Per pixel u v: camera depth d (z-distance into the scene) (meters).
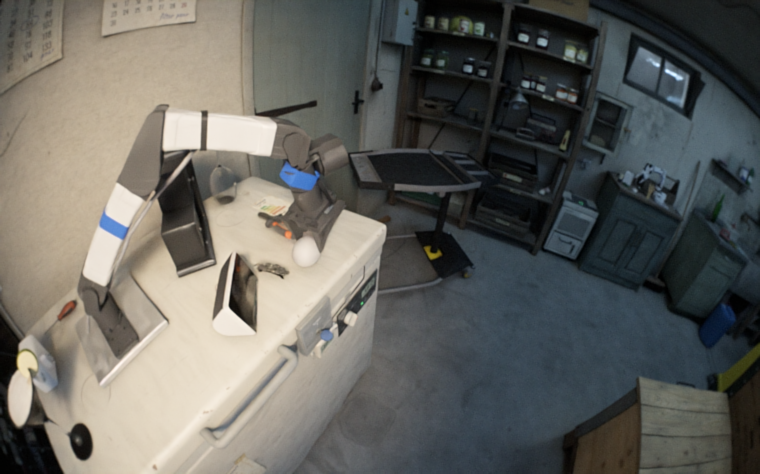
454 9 1.850
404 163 1.554
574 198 1.965
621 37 1.312
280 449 0.592
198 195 0.648
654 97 1.442
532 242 2.115
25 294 0.234
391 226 2.302
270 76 0.965
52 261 0.346
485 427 1.014
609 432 0.623
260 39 0.831
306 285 0.562
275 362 0.457
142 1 0.361
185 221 0.502
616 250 1.776
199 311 0.455
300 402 0.634
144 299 0.421
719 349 1.076
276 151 0.415
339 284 0.616
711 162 1.247
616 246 1.763
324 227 0.539
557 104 1.881
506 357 1.349
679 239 1.699
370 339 1.077
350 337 0.839
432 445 0.945
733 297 1.236
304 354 0.542
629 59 1.369
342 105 1.490
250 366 0.394
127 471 0.150
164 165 0.518
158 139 0.274
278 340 0.451
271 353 0.437
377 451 0.909
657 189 1.449
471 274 1.857
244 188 0.877
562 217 1.967
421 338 1.439
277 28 0.873
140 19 0.391
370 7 1.312
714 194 1.315
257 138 0.388
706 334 1.183
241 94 0.875
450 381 1.226
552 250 2.134
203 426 0.291
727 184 1.184
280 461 0.612
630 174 1.601
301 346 0.523
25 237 0.243
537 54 1.579
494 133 1.857
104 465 0.129
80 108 0.347
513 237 2.168
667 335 1.367
